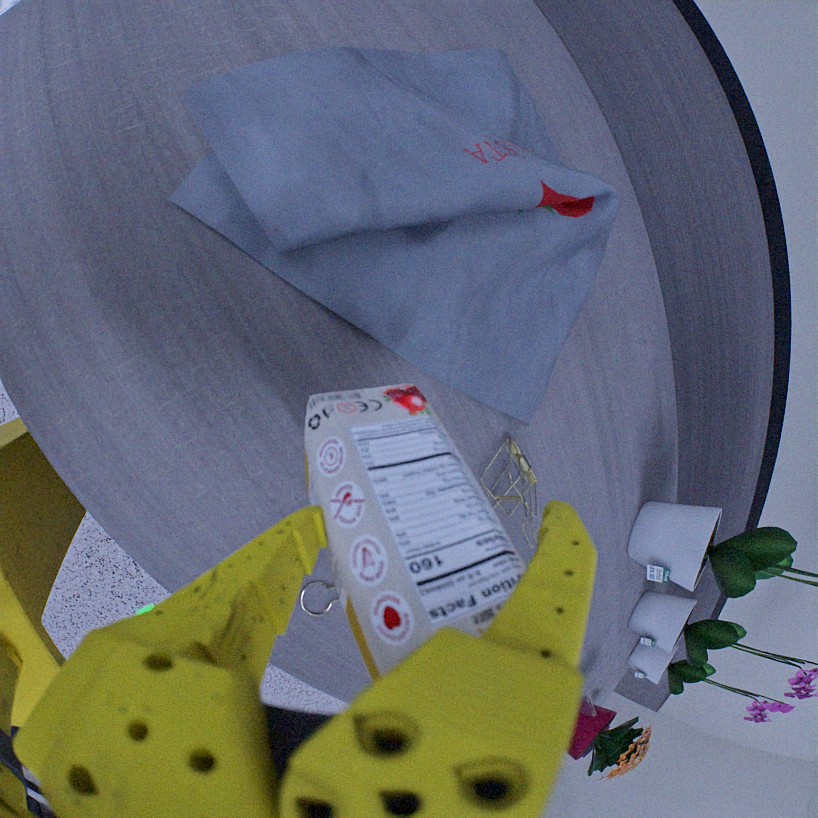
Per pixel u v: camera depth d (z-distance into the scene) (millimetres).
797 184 181
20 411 85
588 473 323
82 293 98
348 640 191
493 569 80
